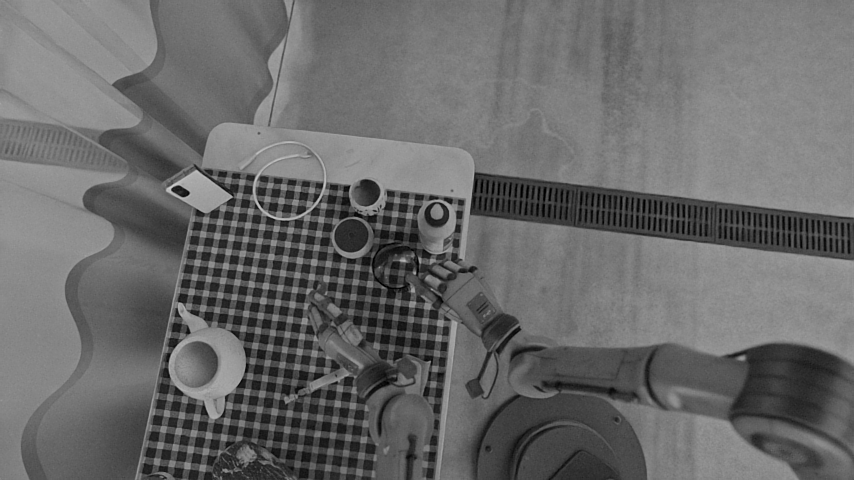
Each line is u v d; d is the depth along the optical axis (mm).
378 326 924
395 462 615
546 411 1568
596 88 1811
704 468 1584
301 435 889
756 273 1694
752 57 1835
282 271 941
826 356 409
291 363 911
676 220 1739
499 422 1561
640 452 1547
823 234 1722
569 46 1840
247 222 957
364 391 707
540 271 1692
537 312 1668
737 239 1722
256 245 950
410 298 933
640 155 1766
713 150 1771
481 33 1847
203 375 900
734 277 1692
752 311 1672
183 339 846
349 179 974
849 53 1839
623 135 1779
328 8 1863
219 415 834
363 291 935
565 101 1801
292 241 951
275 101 1797
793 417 391
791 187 1748
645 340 1653
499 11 1864
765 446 427
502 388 1625
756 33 1852
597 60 1830
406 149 985
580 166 1758
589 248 1707
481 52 1834
